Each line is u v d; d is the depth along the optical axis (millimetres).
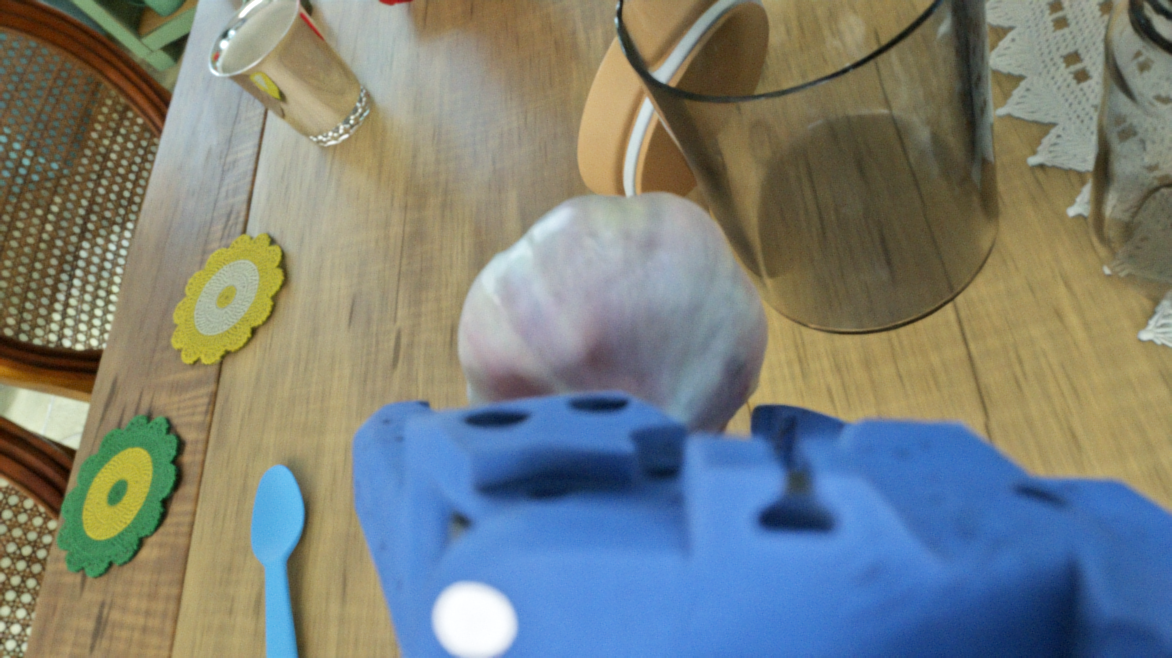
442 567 51
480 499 60
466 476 61
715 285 131
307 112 533
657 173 354
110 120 923
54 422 1957
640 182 345
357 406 442
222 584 426
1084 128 333
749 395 141
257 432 467
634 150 331
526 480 63
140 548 463
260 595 411
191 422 496
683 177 383
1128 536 67
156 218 626
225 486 458
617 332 125
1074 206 320
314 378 467
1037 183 334
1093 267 309
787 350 348
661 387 129
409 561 82
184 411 504
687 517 50
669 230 131
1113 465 276
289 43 498
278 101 522
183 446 489
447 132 519
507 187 471
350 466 425
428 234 482
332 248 515
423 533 79
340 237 517
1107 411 284
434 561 80
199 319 535
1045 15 365
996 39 374
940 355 319
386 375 444
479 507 60
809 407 332
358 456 113
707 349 131
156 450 492
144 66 2675
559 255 128
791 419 129
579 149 345
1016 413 297
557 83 494
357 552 397
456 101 529
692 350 130
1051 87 348
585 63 491
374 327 465
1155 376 283
